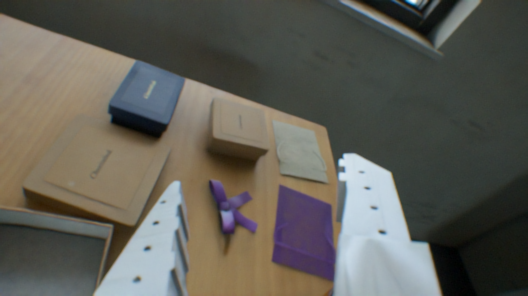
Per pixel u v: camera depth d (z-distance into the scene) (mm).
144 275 69
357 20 782
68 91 331
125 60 404
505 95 954
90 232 238
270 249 312
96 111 331
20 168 256
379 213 82
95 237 245
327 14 771
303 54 852
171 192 101
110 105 308
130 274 70
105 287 67
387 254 58
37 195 239
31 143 275
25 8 746
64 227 230
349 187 95
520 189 1345
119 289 66
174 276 72
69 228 232
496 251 1568
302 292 296
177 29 798
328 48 840
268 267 298
